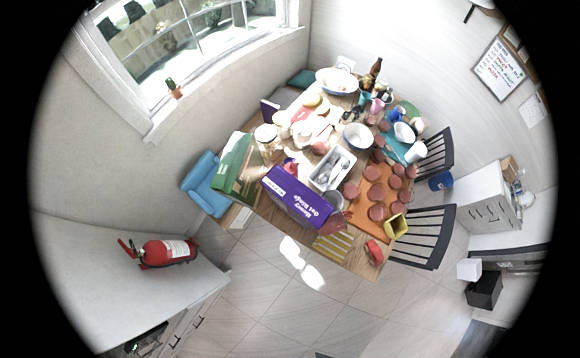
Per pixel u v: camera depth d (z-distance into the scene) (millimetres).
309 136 619
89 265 164
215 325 922
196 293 588
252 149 439
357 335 890
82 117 164
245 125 1149
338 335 908
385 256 545
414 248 1194
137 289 308
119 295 207
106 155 323
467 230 1192
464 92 594
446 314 792
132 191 517
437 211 1323
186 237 1103
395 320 910
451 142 638
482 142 698
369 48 900
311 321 984
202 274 801
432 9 308
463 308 744
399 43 703
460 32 290
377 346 800
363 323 942
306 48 1189
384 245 564
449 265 1061
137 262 430
